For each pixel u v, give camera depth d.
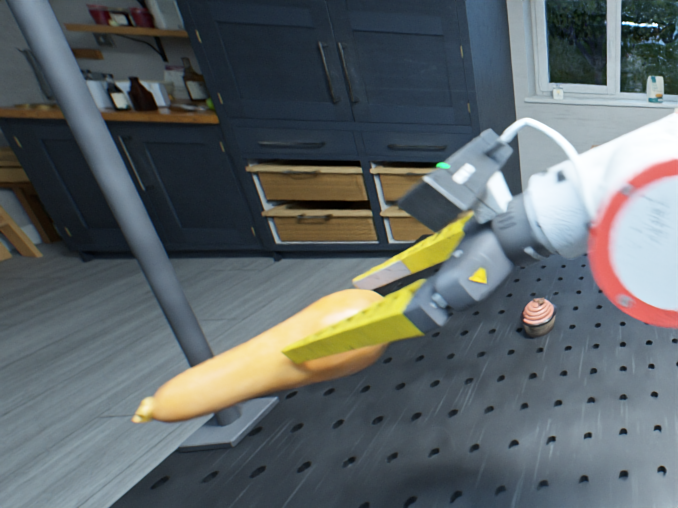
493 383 0.519
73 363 1.280
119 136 1.654
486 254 0.233
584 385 0.524
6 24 1.881
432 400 0.488
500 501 0.382
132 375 1.248
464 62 1.700
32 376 1.224
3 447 1.012
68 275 1.741
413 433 0.445
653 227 0.134
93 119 0.316
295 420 0.452
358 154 1.784
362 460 0.413
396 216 1.935
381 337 0.216
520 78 2.311
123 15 1.905
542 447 0.437
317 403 0.475
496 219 0.249
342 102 1.696
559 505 0.382
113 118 1.593
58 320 1.466
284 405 0.470
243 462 0.404
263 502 0.370
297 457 0.412
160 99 1.753
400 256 0.304
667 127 0.255
